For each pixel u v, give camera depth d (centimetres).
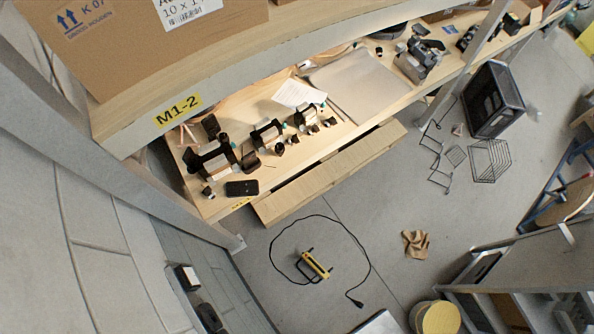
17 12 35.0
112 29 30.1
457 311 128.6
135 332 34.9
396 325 141.6
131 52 35.4
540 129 211.8
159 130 46.8
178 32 38.1
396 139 183.5
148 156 106.6
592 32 256.8
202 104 48.9
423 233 167.9
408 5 57.8
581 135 213.1
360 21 54.4
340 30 53.7
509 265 104.6
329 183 170.1
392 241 170.3
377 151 179.5
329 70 121.1
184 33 38.9
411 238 168.1
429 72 127.4
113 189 49.7
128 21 30.8
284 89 119.3
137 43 34.9
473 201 181.4
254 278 159.8
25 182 27.1
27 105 23.7
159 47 38.2
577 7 261.2
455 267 162.5
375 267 163.7
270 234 171.1
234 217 174.8
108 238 44.6
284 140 109.3
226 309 89.3
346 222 175.1
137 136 44.0
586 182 132.2
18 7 18.3
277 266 163.3
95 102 39.8
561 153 201.8
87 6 24.8
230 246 151.2
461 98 219.8
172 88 40.8
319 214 176.3
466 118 211.0
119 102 39.6
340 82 120.5
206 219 97.1
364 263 164.7
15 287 17.9
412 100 127.3
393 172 189.4
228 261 148.0
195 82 43.1
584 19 274.8
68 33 25.7
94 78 34.3
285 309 152.7
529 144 203.9
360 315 151.5
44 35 23.4
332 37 54.4
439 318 127.5
